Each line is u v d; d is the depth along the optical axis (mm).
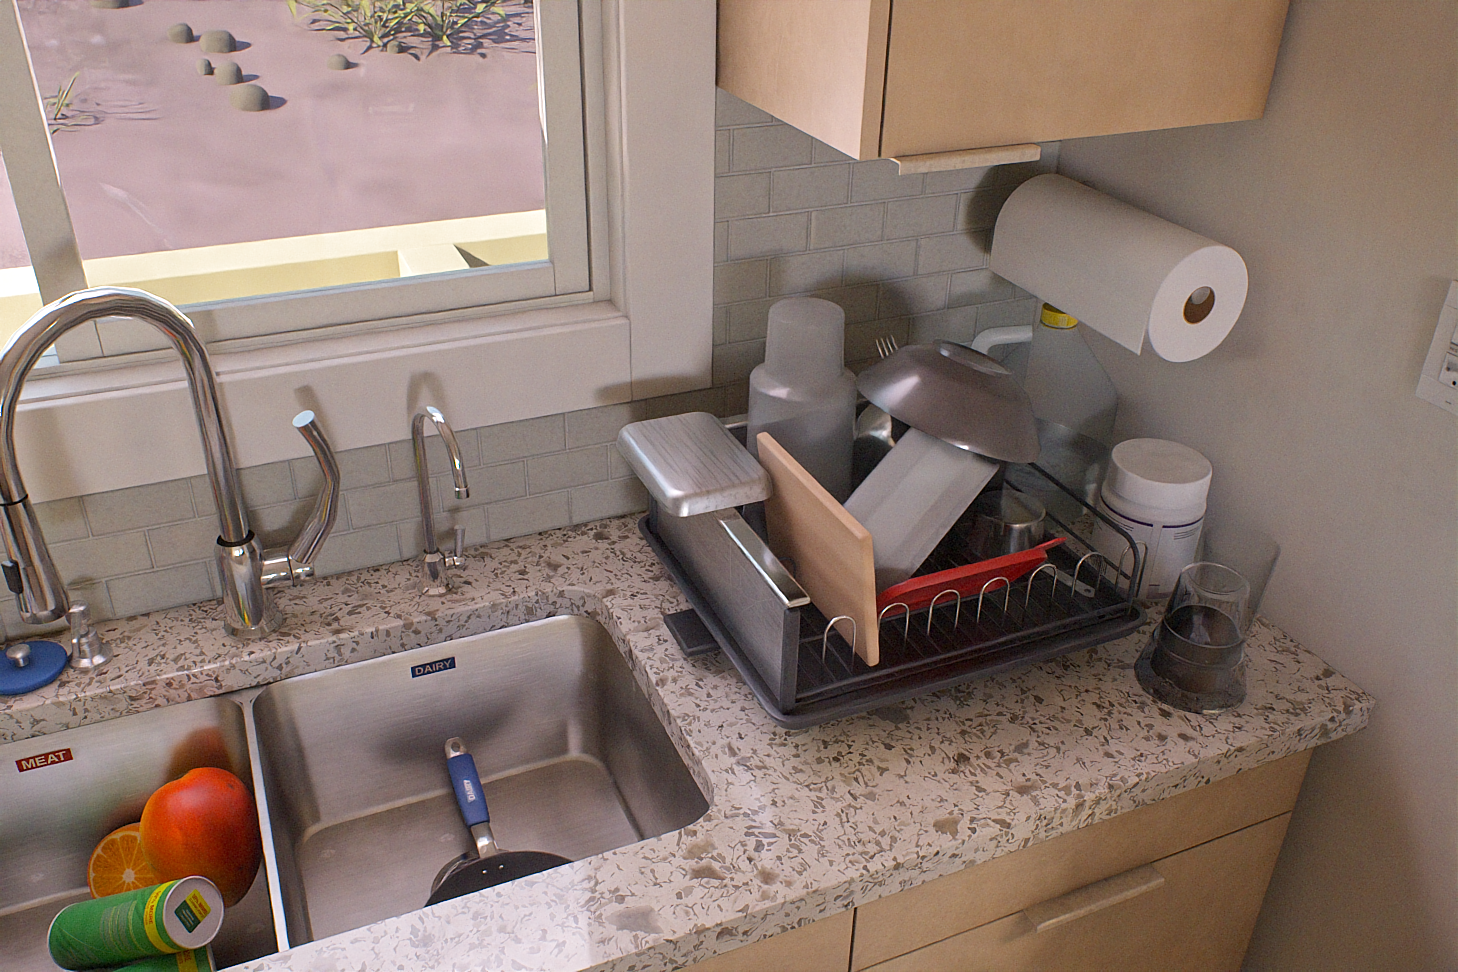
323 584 1415
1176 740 1209
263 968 962
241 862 1234
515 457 1454
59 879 1325
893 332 1593
